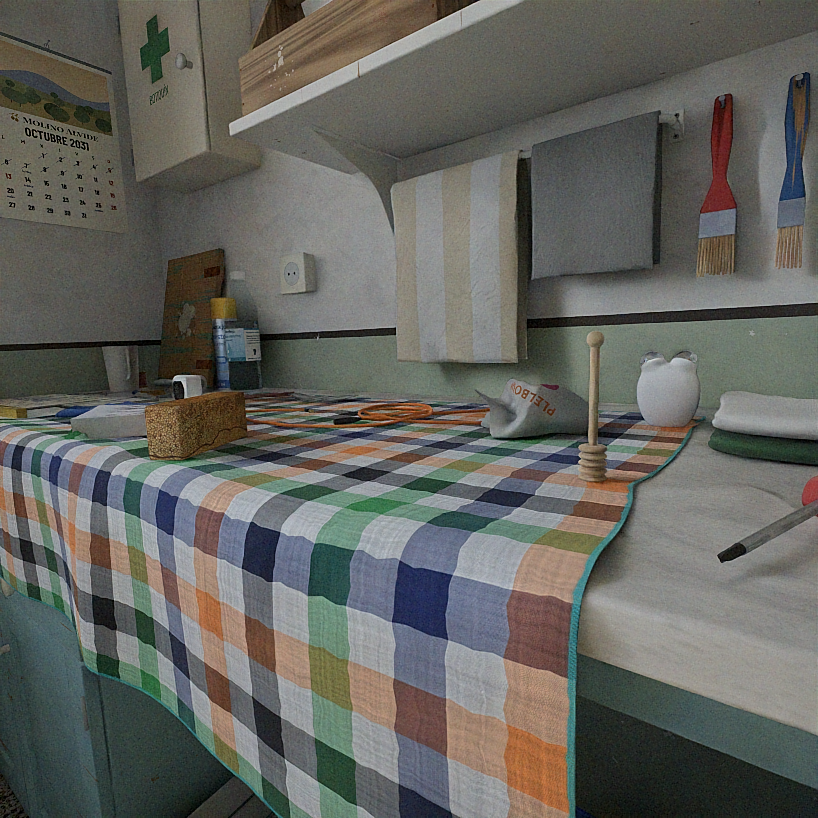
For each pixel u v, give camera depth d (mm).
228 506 378
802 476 380
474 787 255
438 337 912
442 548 271
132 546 475
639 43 614
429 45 601
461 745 256
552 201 759
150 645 482
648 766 845
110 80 1418
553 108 783
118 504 480
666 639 204
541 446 508
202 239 1418
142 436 653
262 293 1290
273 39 778
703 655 197
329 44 713
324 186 1113
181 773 834
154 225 1539
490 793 250
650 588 225
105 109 1412
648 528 292
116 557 494
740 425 421
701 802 801
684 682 202
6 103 1240
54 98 1317
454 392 979
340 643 299
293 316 1230
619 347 784
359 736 299
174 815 828
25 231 1288
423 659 265
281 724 344
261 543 342
